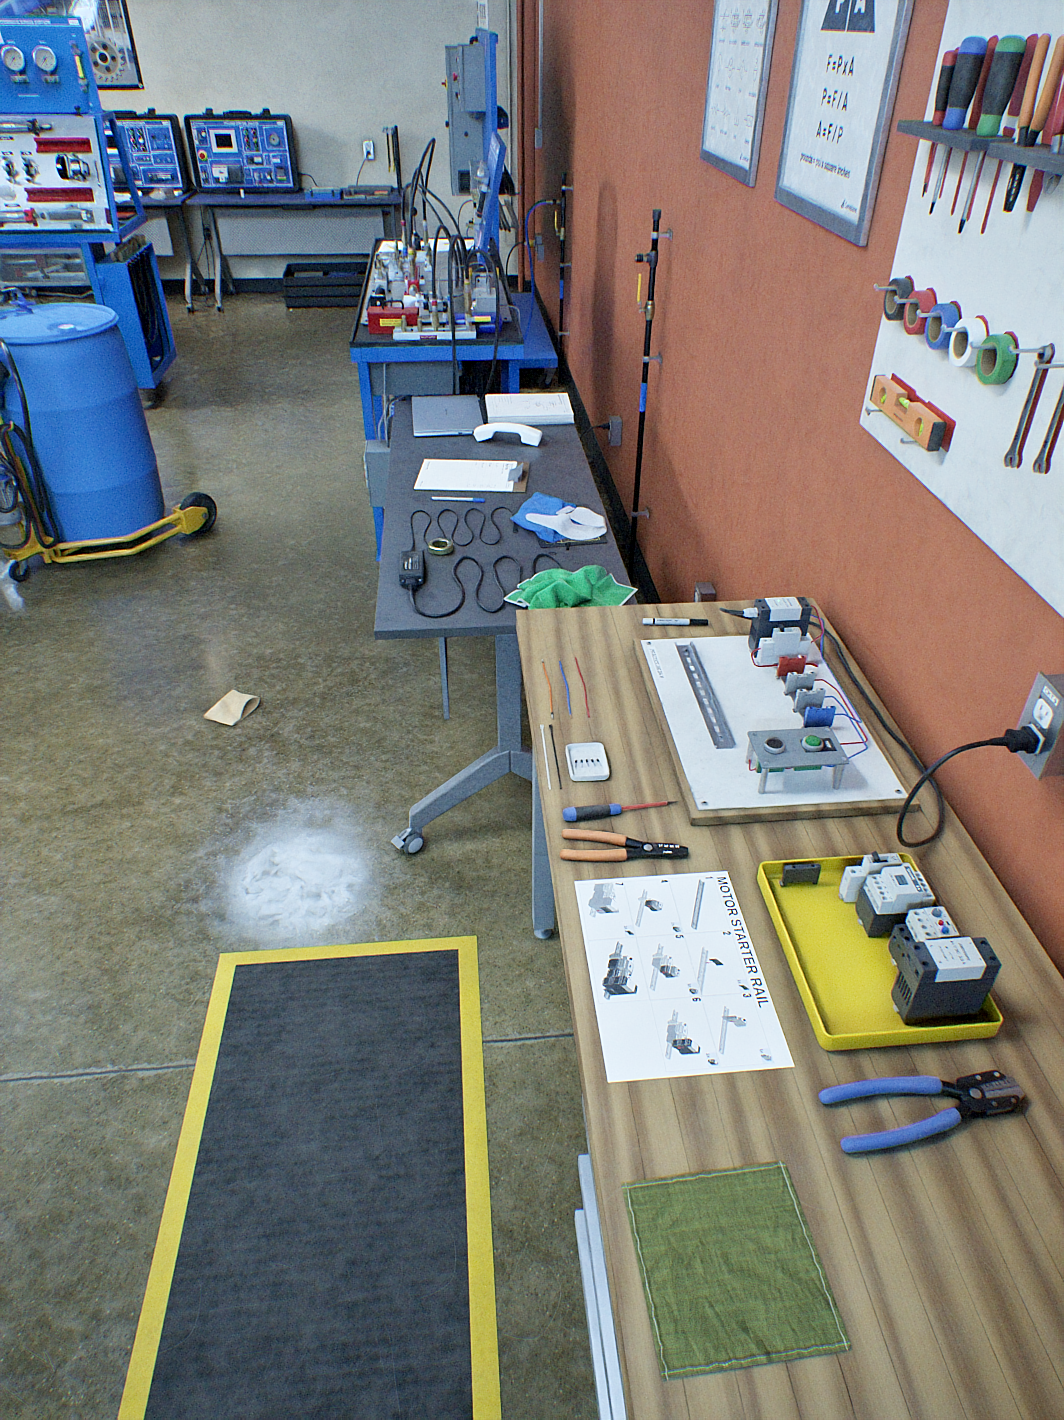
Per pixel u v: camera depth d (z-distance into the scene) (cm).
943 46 133.0
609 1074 103.4
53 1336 161.7
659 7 302.0
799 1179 94.3
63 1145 188.8
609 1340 103.1
